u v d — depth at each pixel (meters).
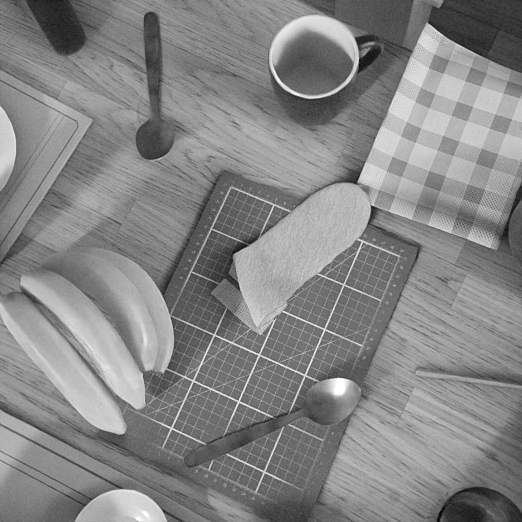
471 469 0.848
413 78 0.939
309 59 0.949
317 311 0.890
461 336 0.880
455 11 1.771
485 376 0.869
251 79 0.964
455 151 0.924
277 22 0.980
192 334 0.891
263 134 0.947
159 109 0.960
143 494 0.837
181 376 0.880
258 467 0.854
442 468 0.849
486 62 0.958
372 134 0.940
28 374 0.893
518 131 0.925
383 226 0.913
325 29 0.898
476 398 0.864
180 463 0.859
